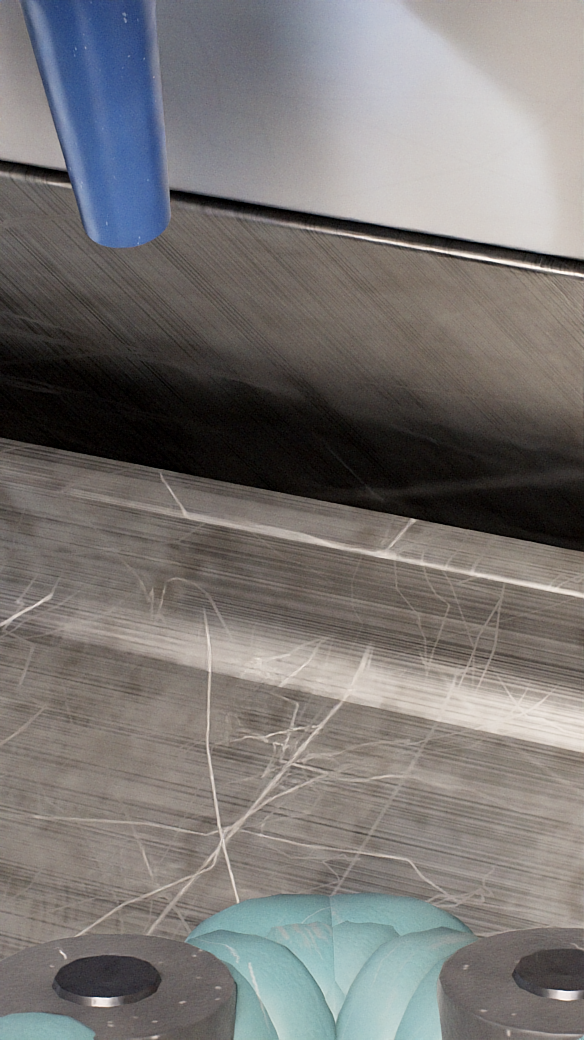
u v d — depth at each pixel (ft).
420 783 1.268
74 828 1.269
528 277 1.224
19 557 1.359
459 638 1.293
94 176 0.975
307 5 1.166
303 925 0.623
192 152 1.248
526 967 0.596
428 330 1.268
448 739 1.284
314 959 0.612
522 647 1.283
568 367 1.253
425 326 1.267
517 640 1.282
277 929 0.623
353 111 1.198
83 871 1.252
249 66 1.201
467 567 1.275
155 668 1.328
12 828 1.272
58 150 1.277
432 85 1.173
